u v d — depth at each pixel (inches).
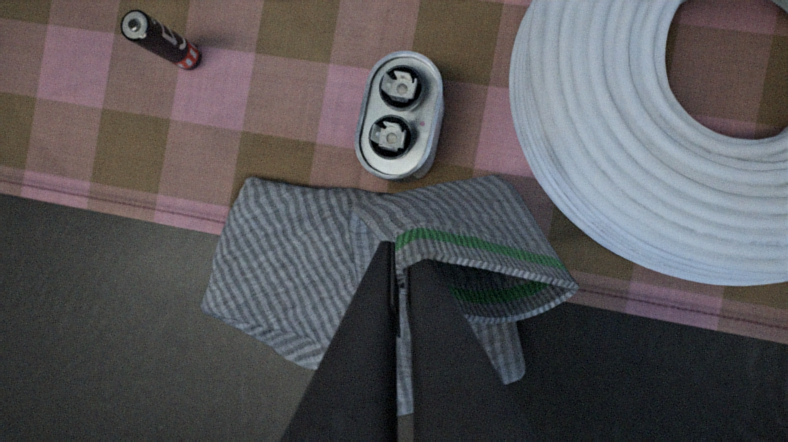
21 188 12.43
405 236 6.93
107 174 12.11
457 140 10.98
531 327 10.80
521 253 7.58
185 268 11.89
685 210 8.27
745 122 10.19
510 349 10.32
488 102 10.89
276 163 11.54
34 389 12.42
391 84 9.46
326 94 11.38
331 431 4.93
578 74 8.48
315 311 10.99
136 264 12.06
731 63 10.23
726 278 8.90
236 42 11.67
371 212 8.33
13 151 12.46
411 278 6.48
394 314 6.28
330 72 11.37
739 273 8.47
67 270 12.30
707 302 10.28
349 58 11.31
